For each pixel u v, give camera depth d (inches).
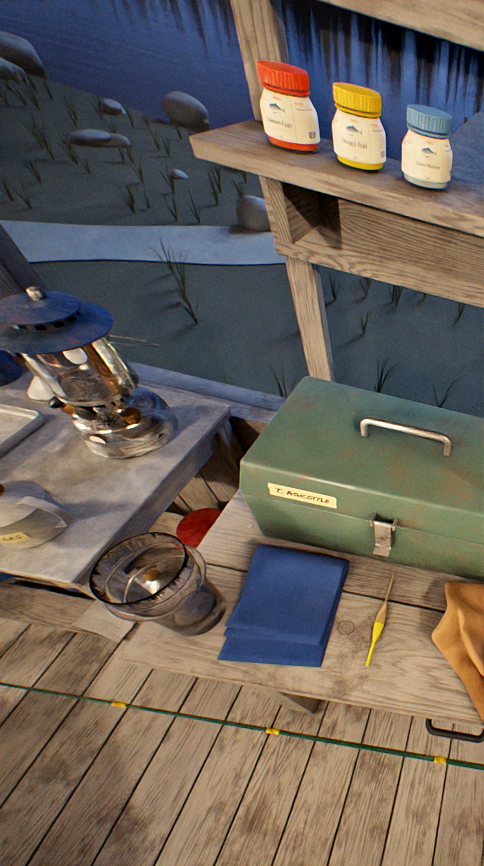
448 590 21.45
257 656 18.89
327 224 20.04
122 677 44.42
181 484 31.27
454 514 18.76
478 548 20.38
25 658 43.74
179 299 117.21
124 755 40.37
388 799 42.39
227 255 151.92
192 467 32.10
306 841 39.09
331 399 21.63
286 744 43.59
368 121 14.73
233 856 37.47
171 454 29.52
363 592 22.04
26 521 22.27
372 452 19.79
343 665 19.51
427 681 19.82
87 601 42.64
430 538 20.23
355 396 22.18
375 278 21.95
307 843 39.02
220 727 43.39
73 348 22.01
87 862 35.43
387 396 22.73
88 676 43.87
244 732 43.51
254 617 19.84
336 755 43.85
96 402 25.15
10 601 41.21
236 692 45.68
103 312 24.13
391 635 20.87
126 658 17.90
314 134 15.56
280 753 43.00
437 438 19.73
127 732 41.54
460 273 21.09
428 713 18.94
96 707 42.33
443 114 14.79
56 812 36.97
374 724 46.42
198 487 47.33
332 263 21.61
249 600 20.23
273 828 39.21
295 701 36.62
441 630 19.87
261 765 42.05
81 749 40.03
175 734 42.24
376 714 47.09
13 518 21.78
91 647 45.61
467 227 15.56
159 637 18.68
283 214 16.83
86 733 40.86
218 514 46.05
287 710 45.57
